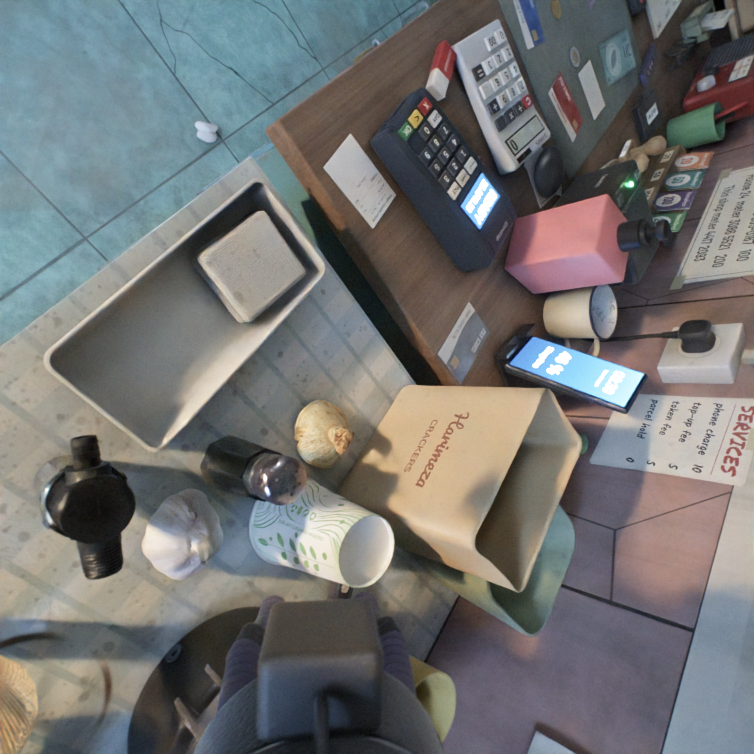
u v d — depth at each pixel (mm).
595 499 616
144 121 1064
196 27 1133
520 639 542
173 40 1100
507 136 622
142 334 360
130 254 357
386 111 516
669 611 484
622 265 598
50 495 271
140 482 365
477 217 539
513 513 448
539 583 544
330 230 513
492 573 389
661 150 833
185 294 380
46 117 949
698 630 459
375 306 570
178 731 317
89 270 1001
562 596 551
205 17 1146
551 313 707
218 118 1170
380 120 510
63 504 252
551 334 726
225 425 407
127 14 1038
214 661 348
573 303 681
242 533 418
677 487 570
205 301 390
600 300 720
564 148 749
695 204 962
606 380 603
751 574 469
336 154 474
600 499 613
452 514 378
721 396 625
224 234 389
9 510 314
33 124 936
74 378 332
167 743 318
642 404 678
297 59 1307
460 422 445
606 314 720
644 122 904
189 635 381
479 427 427
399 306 537
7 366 312
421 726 149
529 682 506
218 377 384
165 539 338
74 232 982
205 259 368
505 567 418
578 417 730
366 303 575
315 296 462
